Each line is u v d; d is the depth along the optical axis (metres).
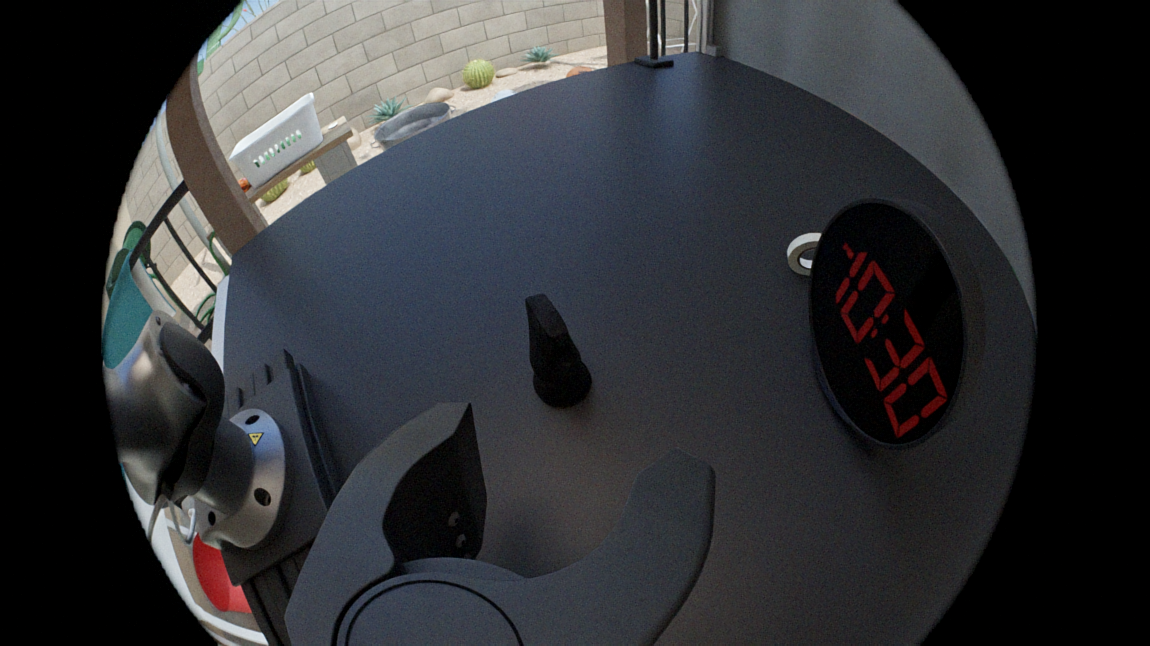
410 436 0.114
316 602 0.054
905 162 0.424
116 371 0.059
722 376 0.254
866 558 0.163
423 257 0.351
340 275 0.355
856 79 0.458
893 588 0.140
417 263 0.348
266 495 0.172
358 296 0.333
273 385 0.228
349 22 1.720
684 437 0.233
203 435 0.123
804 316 0.273
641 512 0.090
